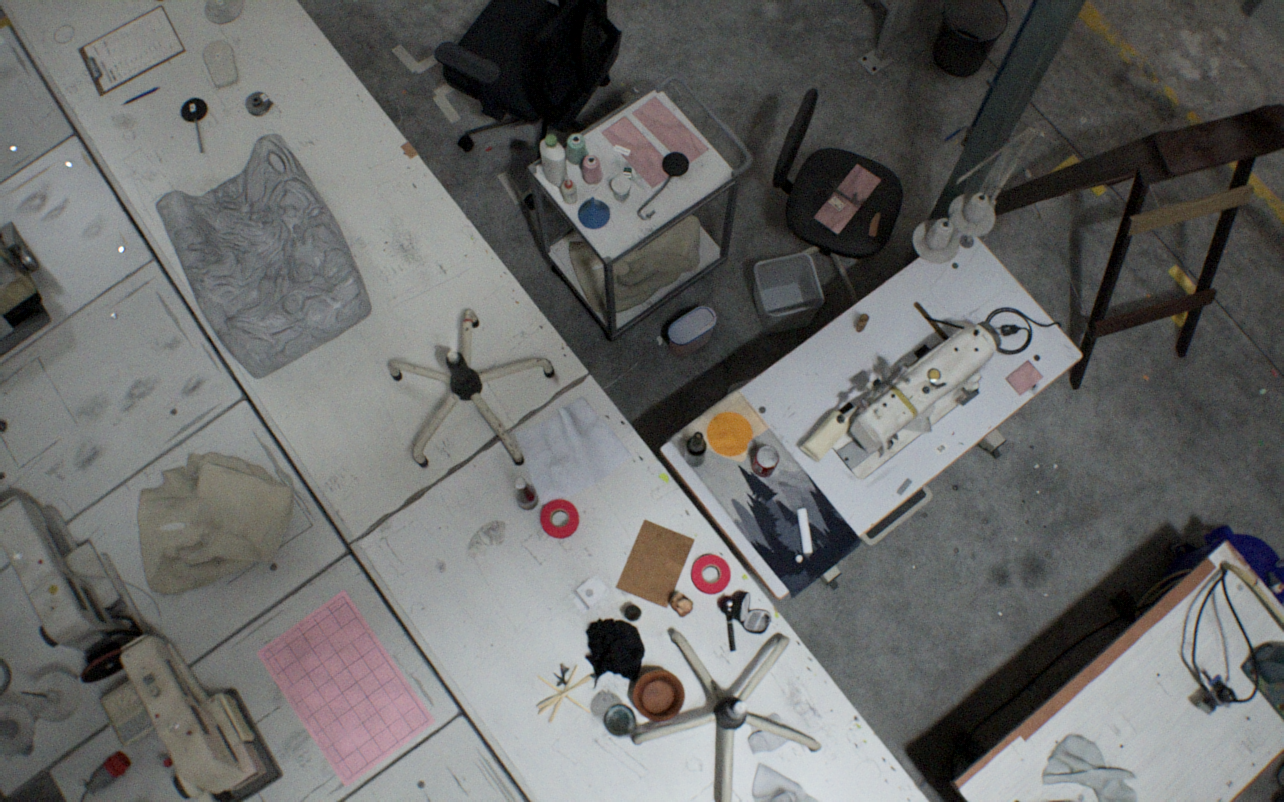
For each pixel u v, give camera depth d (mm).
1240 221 4455
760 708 3142
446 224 3566
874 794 3074
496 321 3472
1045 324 3483
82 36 3777
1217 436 4188
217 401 3379
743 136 4539
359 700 3124
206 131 3663
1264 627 3224
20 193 3584
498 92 4001
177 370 3407
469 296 3495
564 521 3294
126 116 3681
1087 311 4331
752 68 4633
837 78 4623
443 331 3461
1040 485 4129
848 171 3939
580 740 3114
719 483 3329
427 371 3267
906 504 3982
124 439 3342
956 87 4618
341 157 3635
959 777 3105
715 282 4353
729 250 4392
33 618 3181
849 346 3456
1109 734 3136
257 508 3223
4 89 3702
